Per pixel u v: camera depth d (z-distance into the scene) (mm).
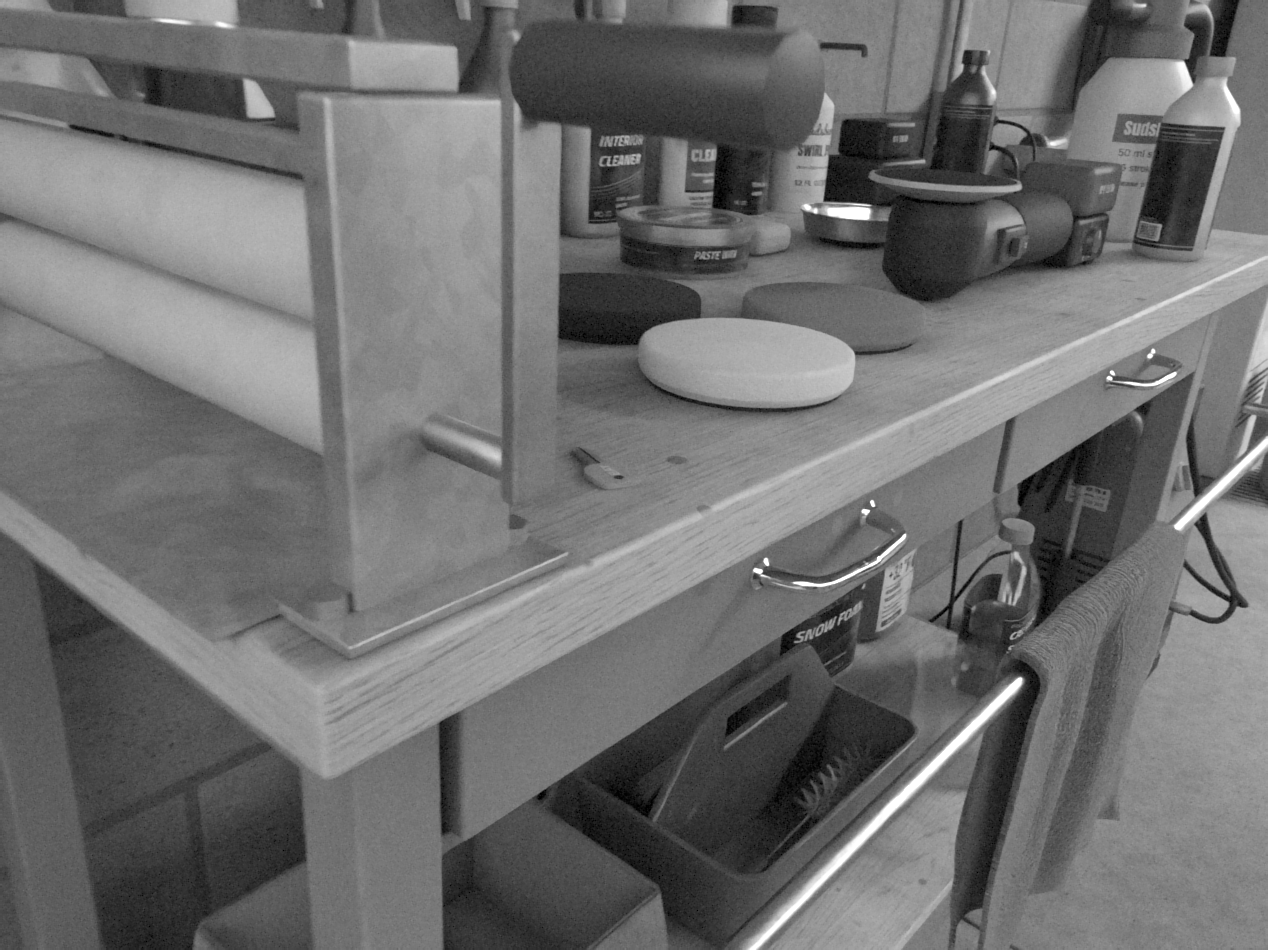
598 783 1191
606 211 1084
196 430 509
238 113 692
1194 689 2024
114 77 798
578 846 979
